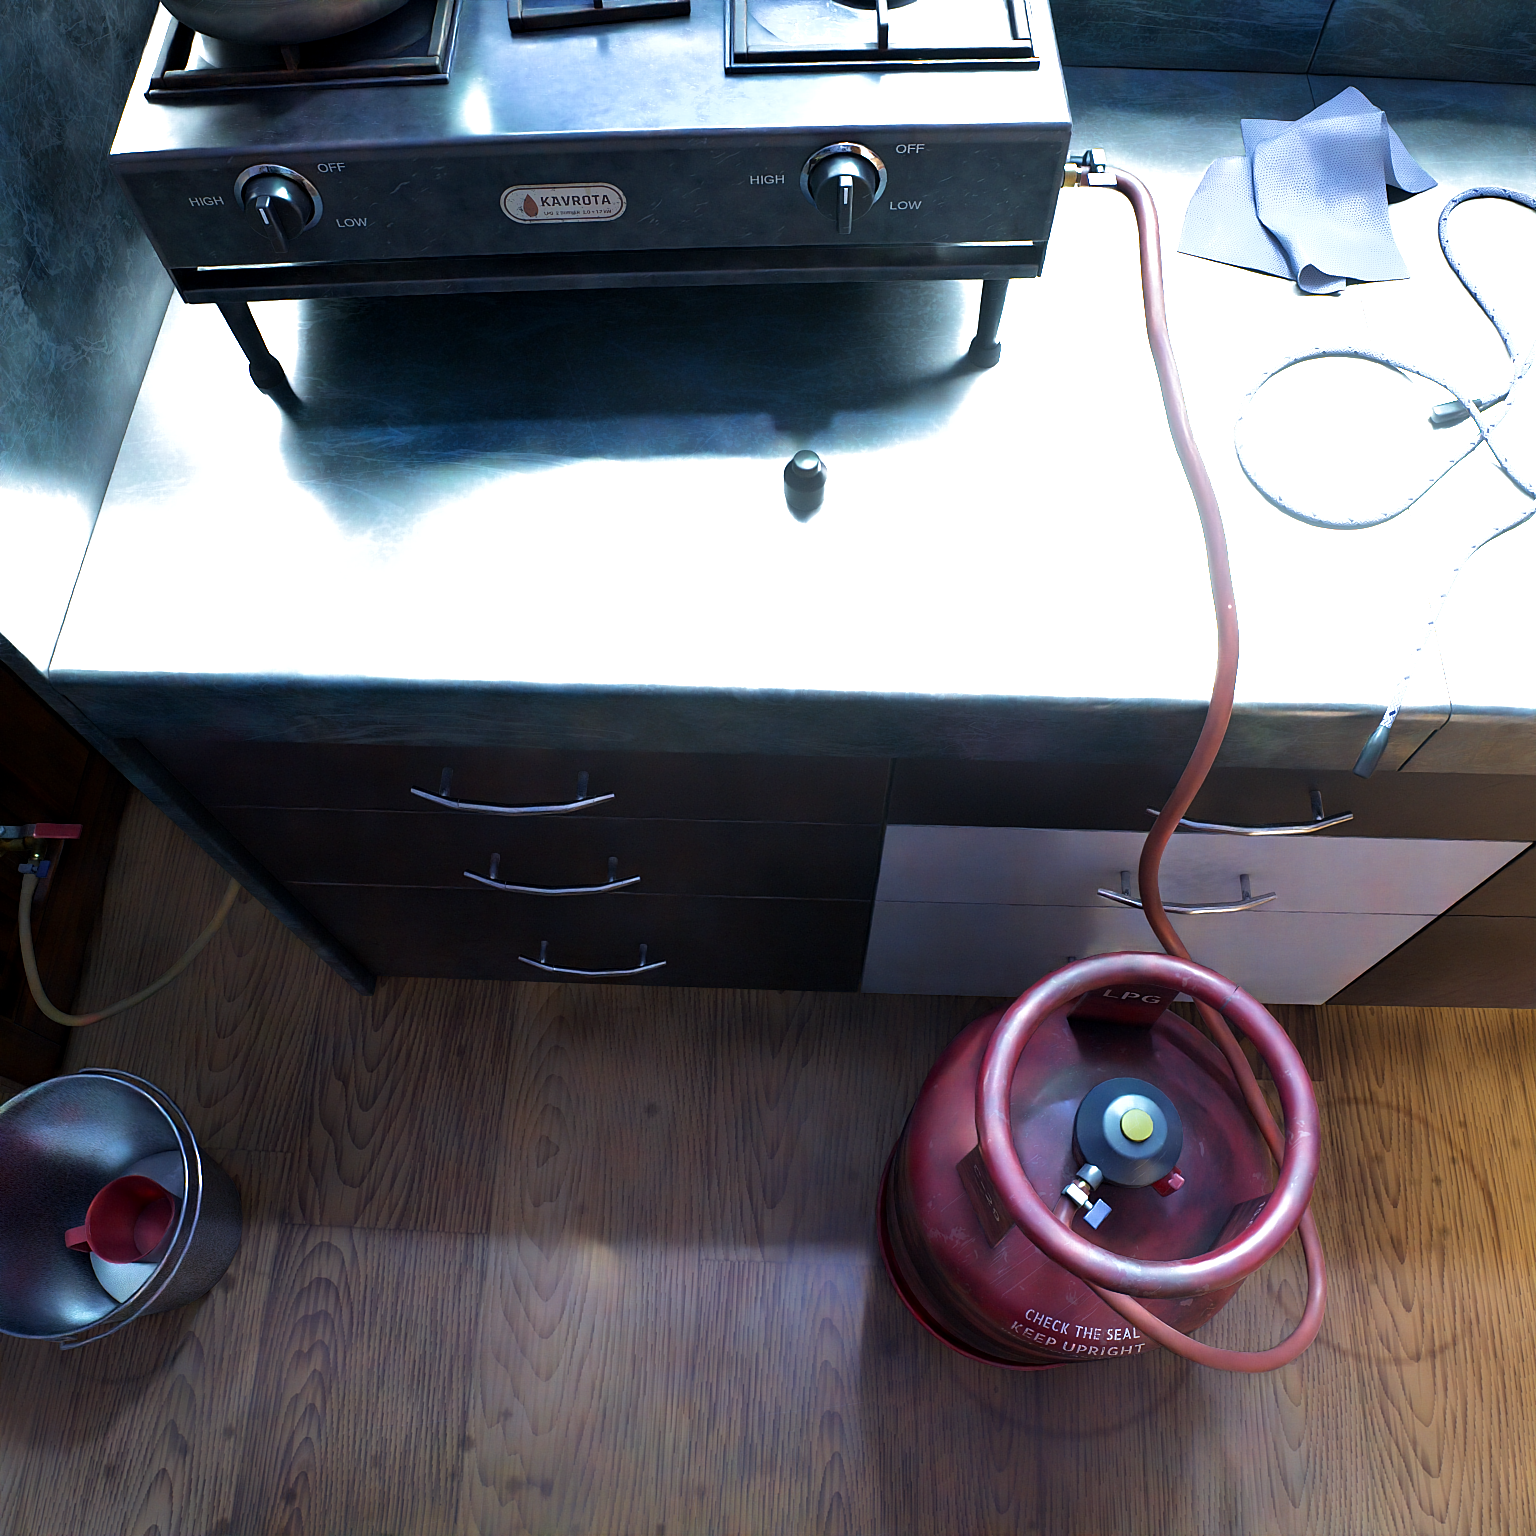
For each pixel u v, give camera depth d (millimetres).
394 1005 1637
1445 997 1549
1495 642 904
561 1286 1490
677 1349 1459
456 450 992
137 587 944
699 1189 1534
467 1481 1403
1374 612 916
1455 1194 1513
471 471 983
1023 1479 1394
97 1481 1404
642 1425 1425
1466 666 896
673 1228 1516
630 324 1044
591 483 976
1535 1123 1546
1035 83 835
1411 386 1005
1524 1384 1421
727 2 869
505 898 1348
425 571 945
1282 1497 1380
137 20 992
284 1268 1502
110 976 1659
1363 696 887
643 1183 1539
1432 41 1128
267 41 814
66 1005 1600
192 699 934
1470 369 1012
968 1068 1118
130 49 984
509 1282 1493
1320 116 1121
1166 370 870
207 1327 1474
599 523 960
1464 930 1331
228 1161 1556
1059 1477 1394
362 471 985
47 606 912
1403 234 1077
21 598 881
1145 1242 1025
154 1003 1642
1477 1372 1428
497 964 1563
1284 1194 896
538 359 1030
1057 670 900
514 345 1037
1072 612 920
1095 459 978
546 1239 1513
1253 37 1136
